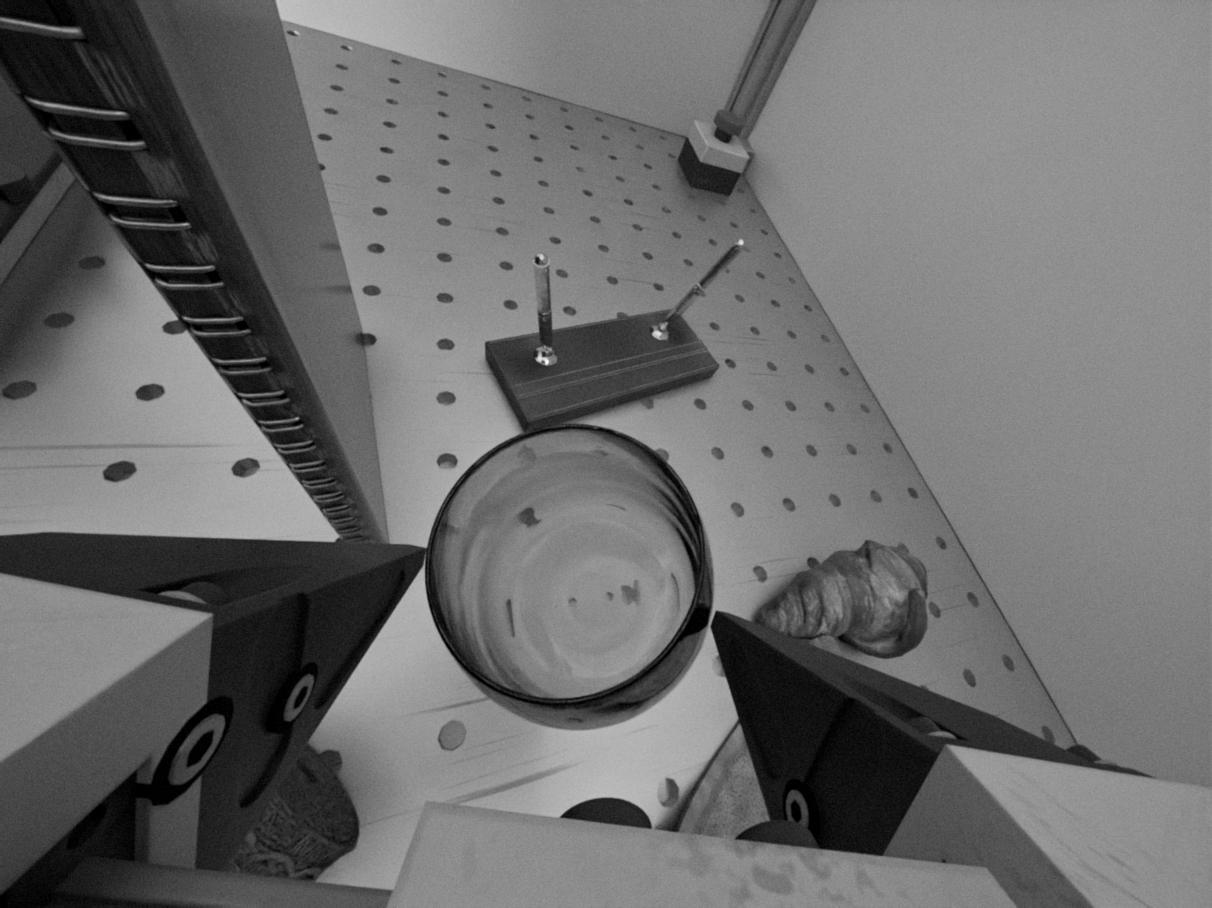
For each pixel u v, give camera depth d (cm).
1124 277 28.6
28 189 22.6
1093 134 29.7
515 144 48.9
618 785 21.1
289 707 5.2
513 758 20.3
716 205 57.6
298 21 46.9
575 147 53.6
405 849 17.6
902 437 43.5
